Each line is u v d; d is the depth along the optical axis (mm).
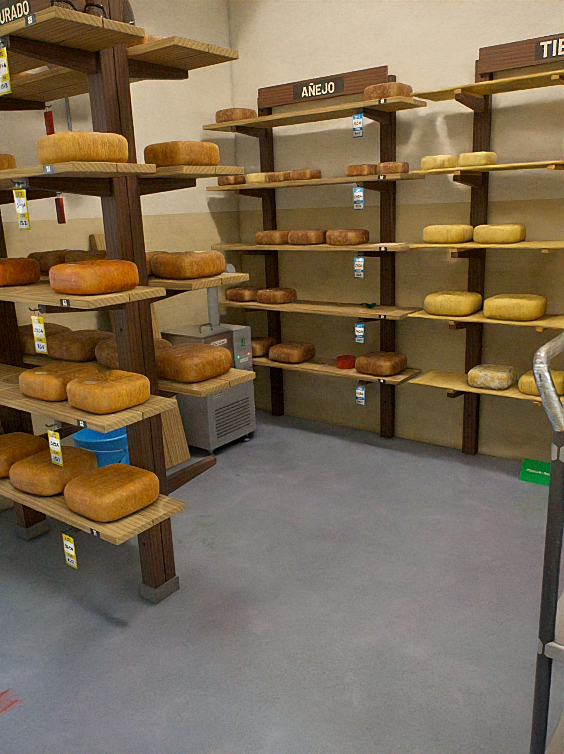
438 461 3067
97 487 1761
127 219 1774
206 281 1809
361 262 2952
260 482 2917
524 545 2299
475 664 1723
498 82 2433
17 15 1778
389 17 2922
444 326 3106
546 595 1012
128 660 1795
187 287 1775
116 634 1908
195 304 3519
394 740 1491
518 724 1522
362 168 2887
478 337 2968
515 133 2712
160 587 2051
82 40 1531
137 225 1804
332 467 3049
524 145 2701
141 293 1626
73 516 1785
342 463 3091
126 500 1741
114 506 1717
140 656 1809
